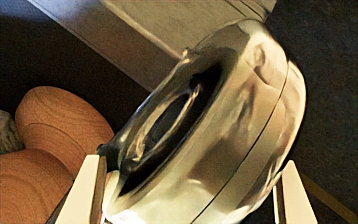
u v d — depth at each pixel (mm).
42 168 1195
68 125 1241
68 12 1143
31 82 1283
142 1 1125
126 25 1115
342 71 1957
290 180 257
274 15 1925
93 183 255
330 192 2261
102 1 1105
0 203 1168
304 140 2165
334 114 2060
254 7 1196
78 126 1241
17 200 1166
